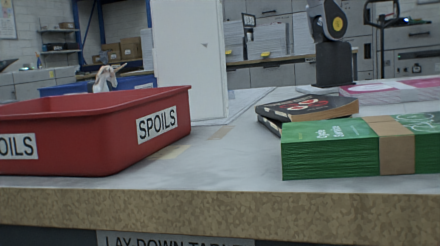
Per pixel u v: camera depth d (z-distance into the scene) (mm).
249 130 632
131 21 8301
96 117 446
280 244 398
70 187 439
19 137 493
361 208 333
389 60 4887
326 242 348
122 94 704
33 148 487
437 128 361
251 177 400
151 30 4090
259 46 3320
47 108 770
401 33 4798
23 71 5259
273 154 475
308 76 5235
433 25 4671
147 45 4110
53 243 503
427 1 6412
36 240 513
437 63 4716
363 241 337
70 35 7705
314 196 346
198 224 389
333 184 354
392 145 355
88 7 8240
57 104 763
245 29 3435
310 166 373
